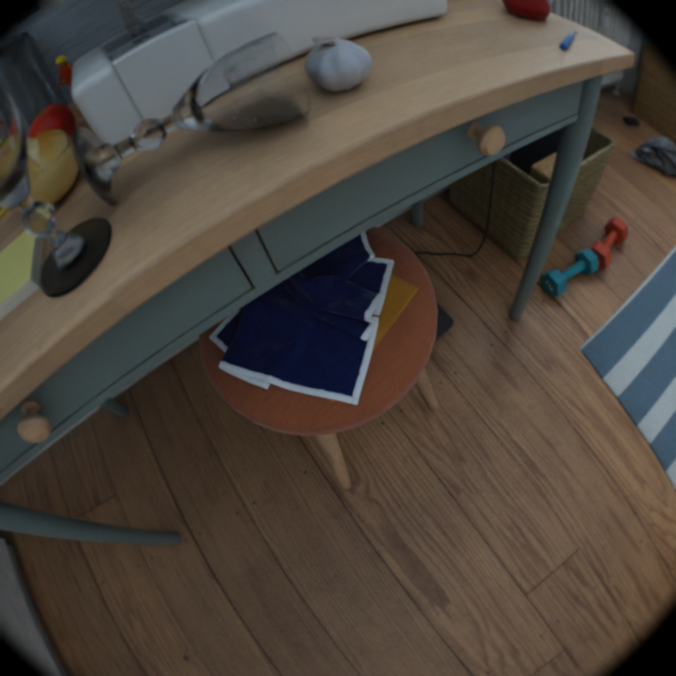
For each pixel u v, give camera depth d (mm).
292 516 833
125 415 1024
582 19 820
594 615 567
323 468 872
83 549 857
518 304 873
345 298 490
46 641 700
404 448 859
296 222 316
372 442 879
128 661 686
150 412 1015
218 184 239
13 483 987
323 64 240
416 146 317
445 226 1110
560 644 557
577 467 749
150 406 1023
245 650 691
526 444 803
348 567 759
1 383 206
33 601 782
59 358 224
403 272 516
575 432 786
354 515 812
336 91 266
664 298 861
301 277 483
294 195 241
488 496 772
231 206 226
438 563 727
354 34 312
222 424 963
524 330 925
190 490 898
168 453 952
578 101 376
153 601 772
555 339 897
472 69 265
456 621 654
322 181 244
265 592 758
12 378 207
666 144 977
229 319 530
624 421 762
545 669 533
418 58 284
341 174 248
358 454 873
